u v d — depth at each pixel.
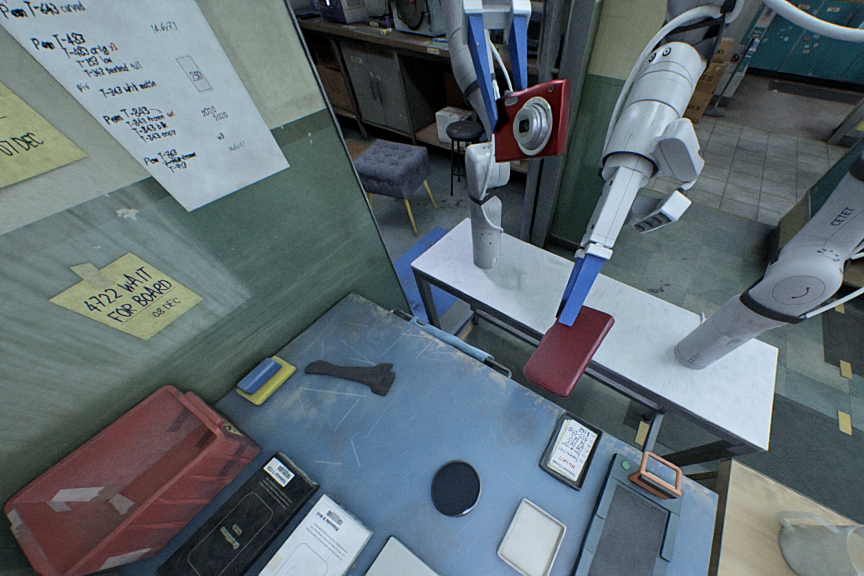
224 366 0.472
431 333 0.615
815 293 0.429
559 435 0.453
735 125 3.175
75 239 0.287
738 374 0.680
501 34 1.889
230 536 0.362
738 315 0.528
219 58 0.313
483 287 0.826
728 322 0.552
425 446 0.445
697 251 1.955
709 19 0.272
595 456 0.441
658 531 0.378
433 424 0.464
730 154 2.778
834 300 1.714
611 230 0.331
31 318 0.286
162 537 0.359
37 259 0.273
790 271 0.433
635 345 0.722
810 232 0.435
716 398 0.645
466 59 0.532
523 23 0.273
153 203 0.321
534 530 0.383
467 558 0.368
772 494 0.451
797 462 1.196
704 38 0.292
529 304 0.792
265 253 0.446
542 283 0.838
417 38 1.973
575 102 1.246
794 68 3.979
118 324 0.341
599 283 0.842
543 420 0.471
